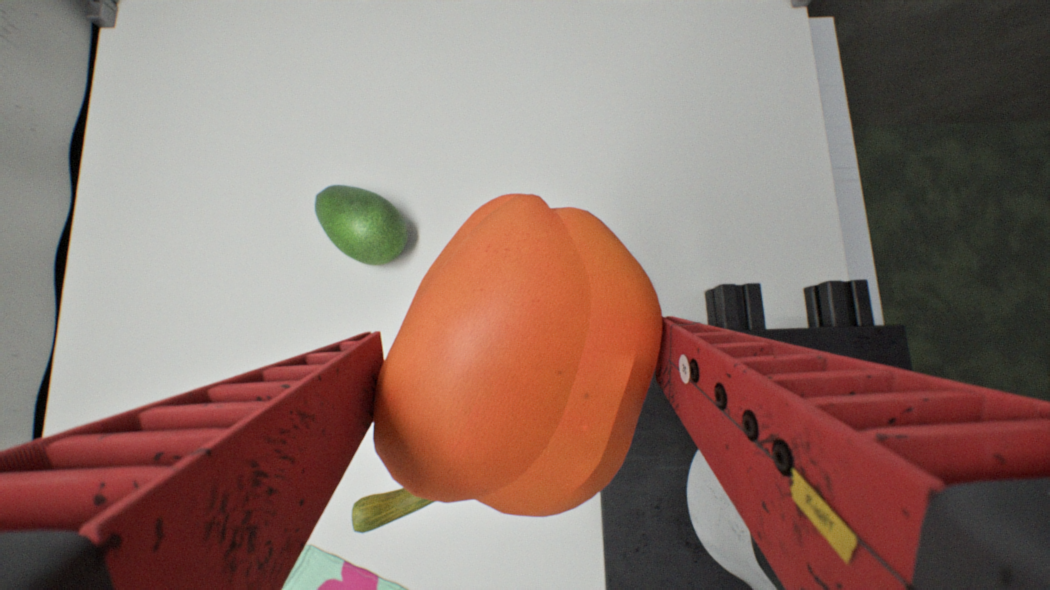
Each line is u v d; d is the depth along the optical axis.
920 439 0.050
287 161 0.495
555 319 0.096
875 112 1.225
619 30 0.521
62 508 0.051
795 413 0.060
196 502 0.052
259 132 0.500
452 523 0.433
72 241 0.480
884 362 0.412
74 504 0.051
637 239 0.480
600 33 0.521
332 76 0.512
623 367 0.101
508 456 0.097
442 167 0.493
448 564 0.427
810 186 0.489
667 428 0.402
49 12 0.475
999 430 0.050
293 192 0.489
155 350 0.460
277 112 0.504
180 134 0.500
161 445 0.060
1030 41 0.964
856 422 0.060
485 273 0.099
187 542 0.050
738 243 0.479
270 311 0.467
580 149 0.497
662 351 0.117
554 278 0.098
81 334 0.463
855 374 0.070
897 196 1.254
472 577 0.425
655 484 0.394
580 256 0.104
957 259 1.224
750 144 0.498
